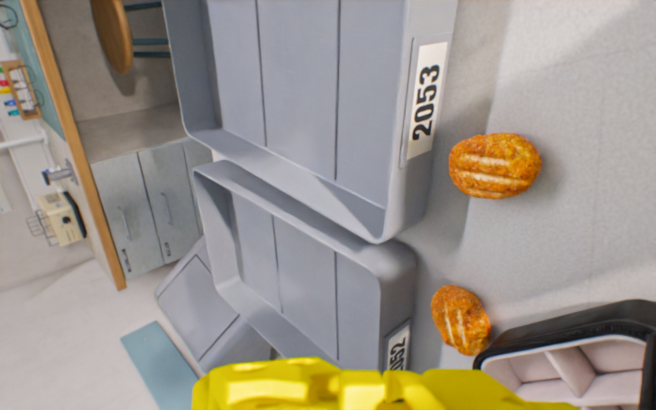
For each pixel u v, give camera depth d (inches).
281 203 13.00
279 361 2.85
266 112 13.31
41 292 73.54
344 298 13.45
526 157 6.96
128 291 73.34
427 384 2.43
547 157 7.28
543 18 6.61
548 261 7.91
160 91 77.80
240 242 18.54
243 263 19.10
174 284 49.26
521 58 7.06
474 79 7.83
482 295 9.40
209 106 15.92
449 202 9.23
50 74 46.10
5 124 62.46
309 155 12.29
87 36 66.95
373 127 9.91
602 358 7.39
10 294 73.21
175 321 47.26
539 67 6.89
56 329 65.44
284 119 12.66
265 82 12.78
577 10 6.23
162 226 63.48
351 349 14.20
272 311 17.87
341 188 11.54
